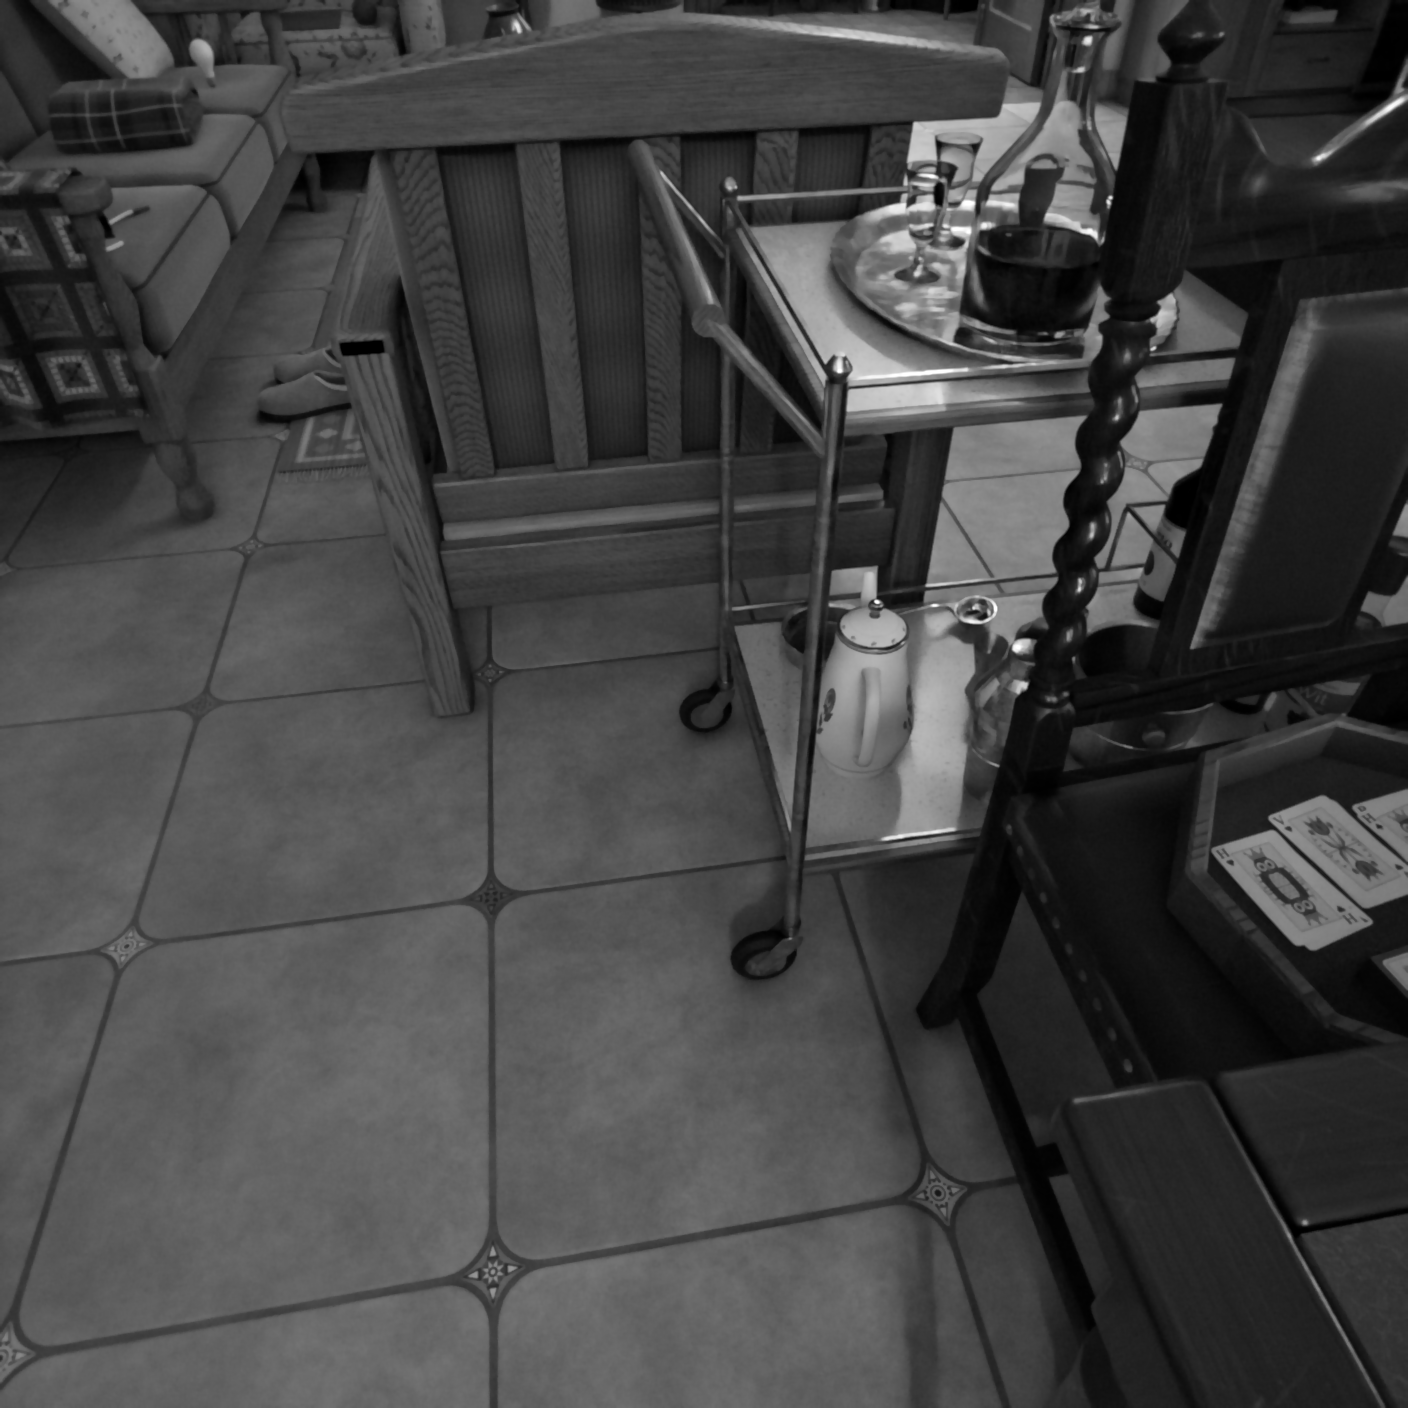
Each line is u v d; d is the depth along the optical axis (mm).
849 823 1113
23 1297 951
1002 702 1030
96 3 2623
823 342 811
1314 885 703
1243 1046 625
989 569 1816
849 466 1450
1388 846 729
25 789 1435
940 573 1807
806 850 1049
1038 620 1266
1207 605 745
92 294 1627
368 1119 1075
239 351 2546
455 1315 937
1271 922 681
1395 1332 284
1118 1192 313
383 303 1189
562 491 1402
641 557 1415
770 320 860
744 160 1120
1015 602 1410
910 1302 942
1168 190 546
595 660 1637
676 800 1409
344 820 1387
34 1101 1093
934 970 1204
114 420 1811
